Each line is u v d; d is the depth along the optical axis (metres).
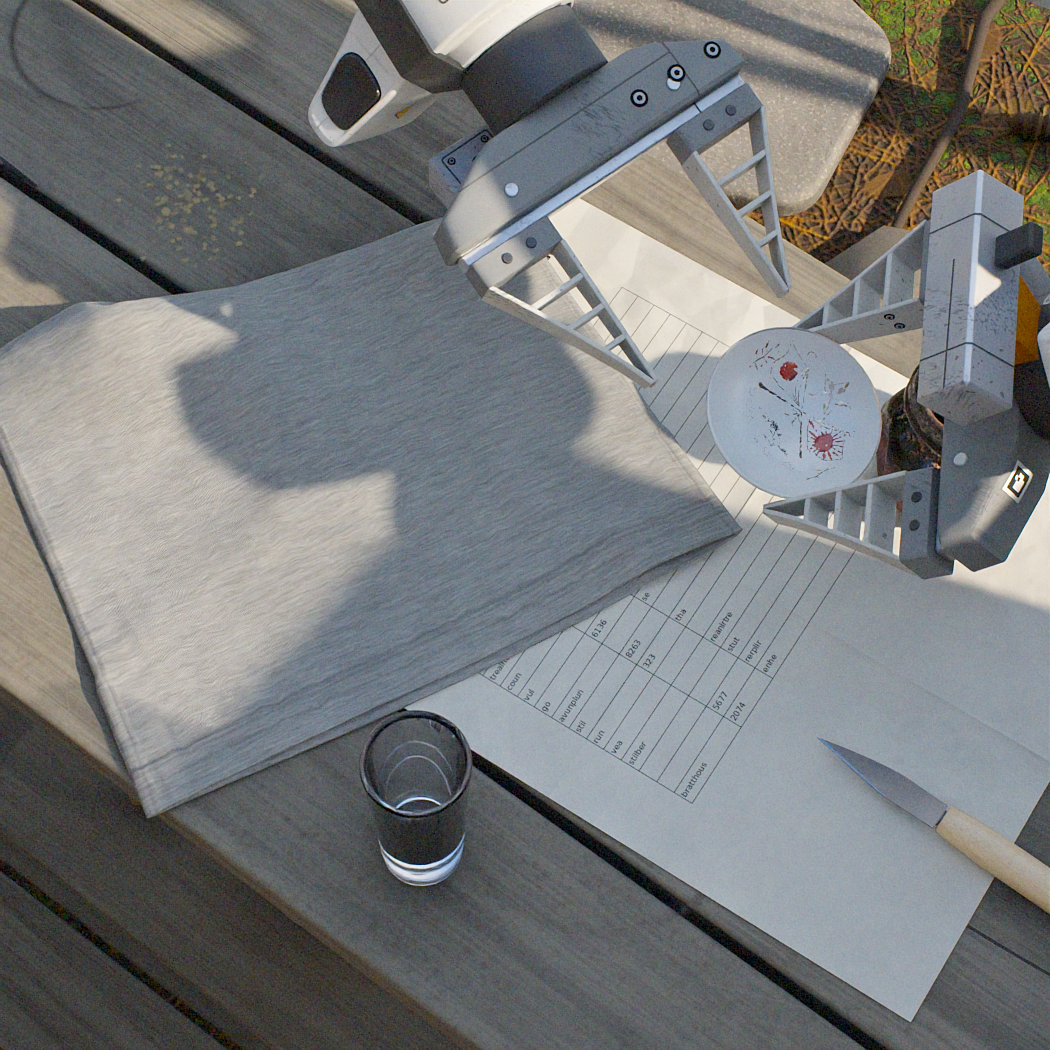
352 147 1.121
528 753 0.986
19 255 1.092
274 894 0.961
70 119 1.127
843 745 0.989
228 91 1.138
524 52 0.932
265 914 1.467
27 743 1.515
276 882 0.961
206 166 1.115
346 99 0.967
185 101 1.132
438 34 0.924
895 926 0.955
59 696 0.996
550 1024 0.936
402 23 0.929
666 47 0.954
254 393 1.036
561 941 0.951
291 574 1.017
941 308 0.833
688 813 0.975
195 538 1.024
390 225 1.102
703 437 1.053
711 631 1.011
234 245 1.096
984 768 0.985
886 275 0.941
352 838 0.969
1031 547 1.031
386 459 1.036
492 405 1.052
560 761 0.984
